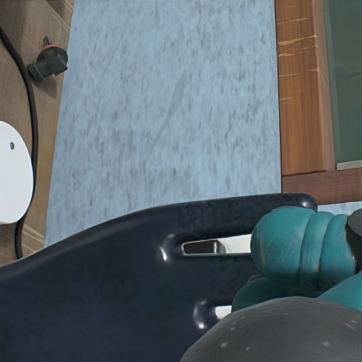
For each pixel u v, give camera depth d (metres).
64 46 0.764
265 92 0.669
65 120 0.748
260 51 0.690
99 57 0.766
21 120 0.666
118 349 0.306
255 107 0.666
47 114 0.714
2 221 0.564
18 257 0.619
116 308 0.307
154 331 0.300
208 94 0.692
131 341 0.304
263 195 0.295
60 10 0.763
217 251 0.555
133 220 0.308
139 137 0.703
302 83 0.684
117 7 0.787
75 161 0.721
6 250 0.617
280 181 0.653
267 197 0.293
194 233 0.301
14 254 0.628
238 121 0.667
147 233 0.305
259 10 0.711
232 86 0.686
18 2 0.681
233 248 0.576
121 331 0.305
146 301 0.302
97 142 0.720
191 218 0.300
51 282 0.318
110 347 0.307
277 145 0.659
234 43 0.705
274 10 0.734
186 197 0.656
